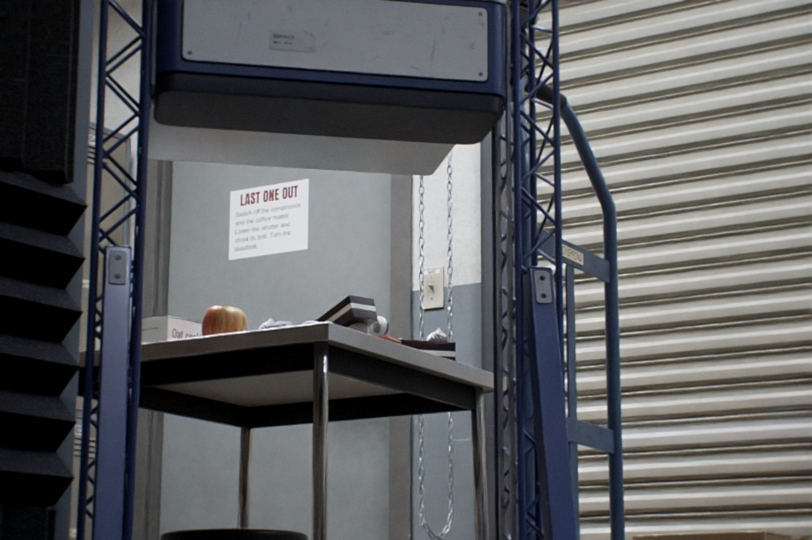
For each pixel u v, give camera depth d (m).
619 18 4.438
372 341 2.764
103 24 2.073
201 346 2.776
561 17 4.522
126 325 1.970
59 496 1.526
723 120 4.233
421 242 4.667
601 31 4.458
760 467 4.006
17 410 1.485
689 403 4.125
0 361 1.481
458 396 3.077
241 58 2.090
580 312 4.329
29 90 1.574
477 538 3.077
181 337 2.925
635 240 4.287
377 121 2.184
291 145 2.471
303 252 4.923
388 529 4.599
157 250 5.147
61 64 1.583
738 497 4.019
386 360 2.869
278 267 4.958
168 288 5.150
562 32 4.518
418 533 4.496
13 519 1.488
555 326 2.080
